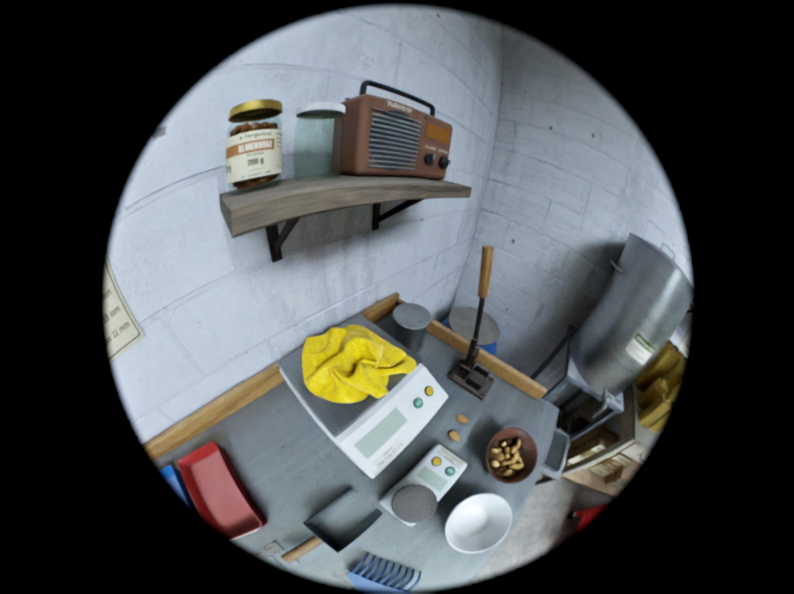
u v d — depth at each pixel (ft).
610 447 1.390
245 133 0.413
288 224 0.856
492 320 3.913
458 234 3.438
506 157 2.824
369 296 2.300
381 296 2.489
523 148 2.521
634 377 1.353
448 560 0.509
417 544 0.655
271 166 0.571
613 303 1.705
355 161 0.886
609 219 1.983
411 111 0.856
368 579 0.330
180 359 0.819
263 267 1.184
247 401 1.337
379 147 0.888
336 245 1.607
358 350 1.524
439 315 4.758
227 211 0.461
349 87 0.863
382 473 1.136
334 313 1.977
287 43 0.347
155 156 0.269
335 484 1.010
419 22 0.581
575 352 2.362
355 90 0.907
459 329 3.622
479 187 3.217
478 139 2.398
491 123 2.435
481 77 1.590
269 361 1.550
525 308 3.854
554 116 1.774
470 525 0.753
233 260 0.988
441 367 2.003
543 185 2.628
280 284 1.354
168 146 0.308
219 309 1.015
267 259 1.189
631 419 1.363
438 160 1.242
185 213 0.603
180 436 0.732
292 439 1.228
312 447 1.216
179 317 0.767
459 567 0.433
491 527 0.682
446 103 1.549
